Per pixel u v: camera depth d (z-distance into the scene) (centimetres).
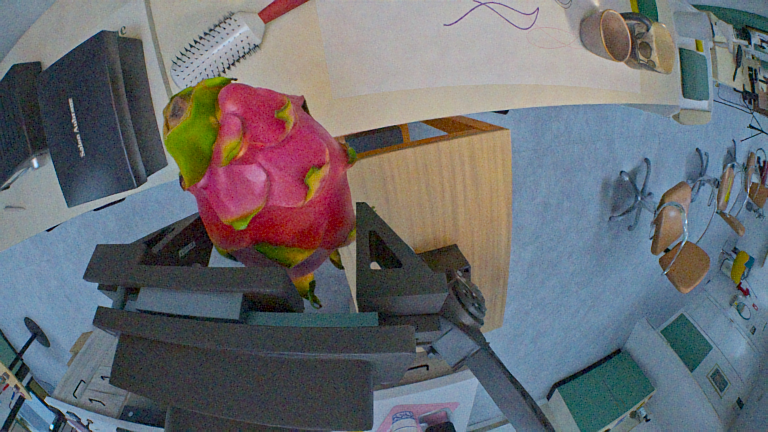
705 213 158.8
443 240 48.5
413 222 46.8
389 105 38.3
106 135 27.0
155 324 7.1
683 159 131.5
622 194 144.4
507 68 35.6
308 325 7.6
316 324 7.6
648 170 128.9
